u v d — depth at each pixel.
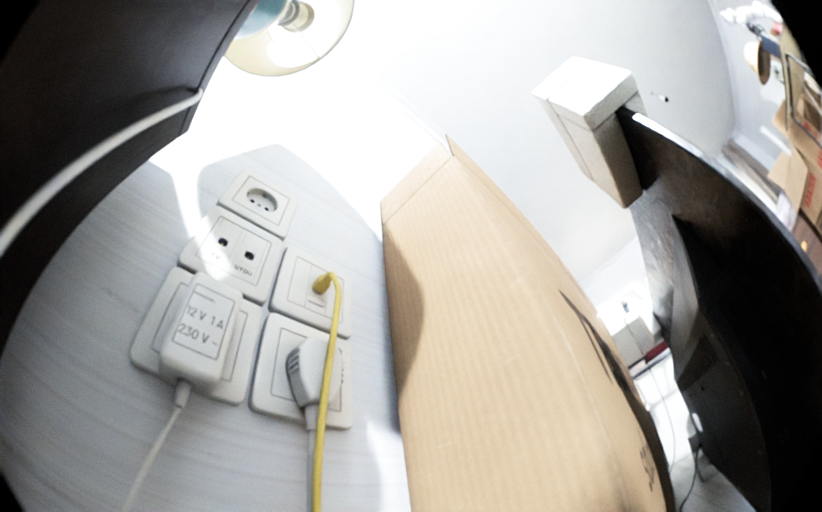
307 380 0.168
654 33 1.308
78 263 0.104
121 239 0.142
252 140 0.349
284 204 0.301
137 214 0.163
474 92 1.921
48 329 0.067
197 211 0.216
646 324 0.678
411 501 0.161
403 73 1.784
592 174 0.321
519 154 2.331
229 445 0.129
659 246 0.332
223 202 0.234
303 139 0.468
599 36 1.487
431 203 0.330
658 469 0.229
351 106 0.917
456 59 1.728
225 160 0.284
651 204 0.274
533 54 1.684
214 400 0.142
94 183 0.068
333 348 0.188
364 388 0.238
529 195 2.654
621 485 0.078
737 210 0.101
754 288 0.106
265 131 0.390
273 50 0.353
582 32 1.490
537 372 0.148
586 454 0.102
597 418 0.108
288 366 0.188
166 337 0.108
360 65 1.689
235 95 0.391
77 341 0.085
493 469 0.136
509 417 0.147
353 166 0.548
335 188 0.435
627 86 0.180
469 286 0.225
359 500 0.159
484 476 0.137
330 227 0.359
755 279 0.101
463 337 0.206
